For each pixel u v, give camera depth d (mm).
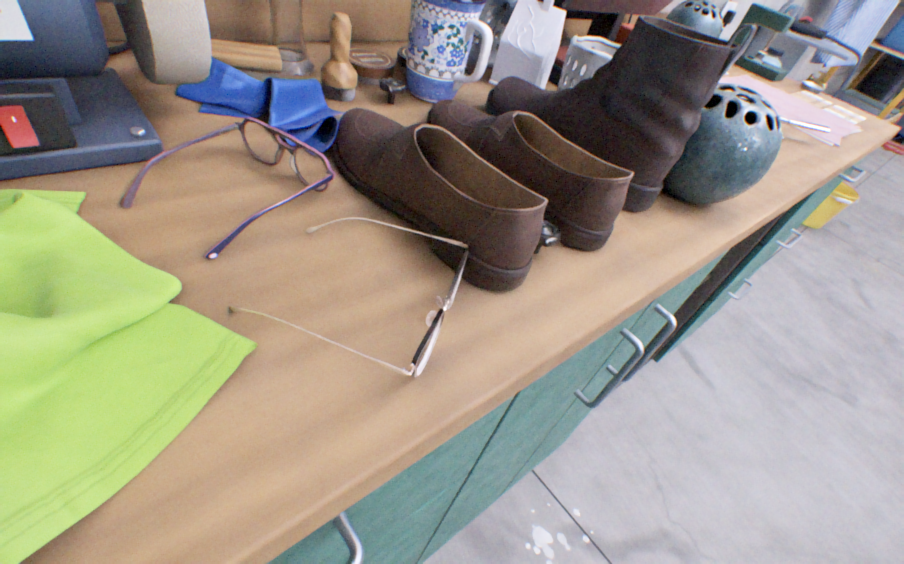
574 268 431
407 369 305
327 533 327
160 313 288
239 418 255
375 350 310
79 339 238
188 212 364
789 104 1131
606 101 496
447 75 597
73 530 202
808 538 1286
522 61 704
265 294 322
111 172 377
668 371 1636
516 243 343
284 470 241
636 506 1235
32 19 307
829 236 2813
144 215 350
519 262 360
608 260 454
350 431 264
